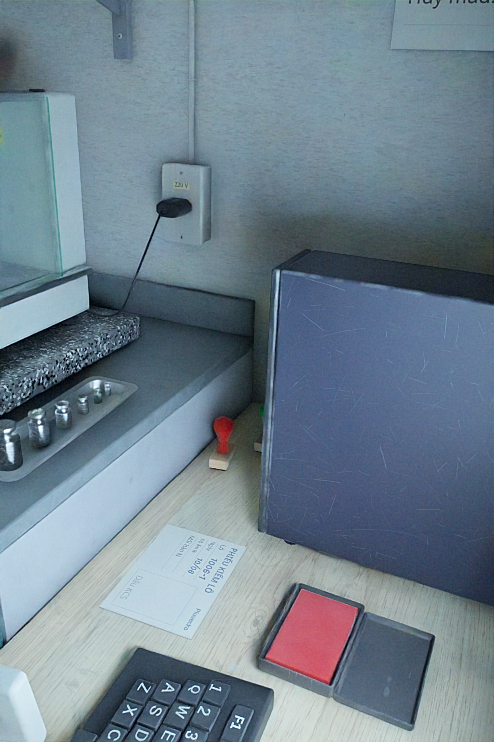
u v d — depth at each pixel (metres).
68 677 0.581
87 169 1.071
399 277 0.618
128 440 0.750
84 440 0.727
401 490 0.662
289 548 0.752
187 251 1.046
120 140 1.025
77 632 0.628
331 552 0.730
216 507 0.819
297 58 0.866
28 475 0.660
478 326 0.569
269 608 0.666
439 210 0.860
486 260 0.858
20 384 0.777
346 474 0.683
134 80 0.977
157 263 1.079
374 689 0.577
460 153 0.824
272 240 0.977
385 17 0.804
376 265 0.656
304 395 0.670
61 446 0.704
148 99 0.978
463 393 0.597
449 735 0.542
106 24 0.963
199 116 0.954
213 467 0.895
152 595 0.675
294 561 0.732
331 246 0.941
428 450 0.633
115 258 1.113
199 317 1.061
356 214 0.909
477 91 0.790
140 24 0.941
